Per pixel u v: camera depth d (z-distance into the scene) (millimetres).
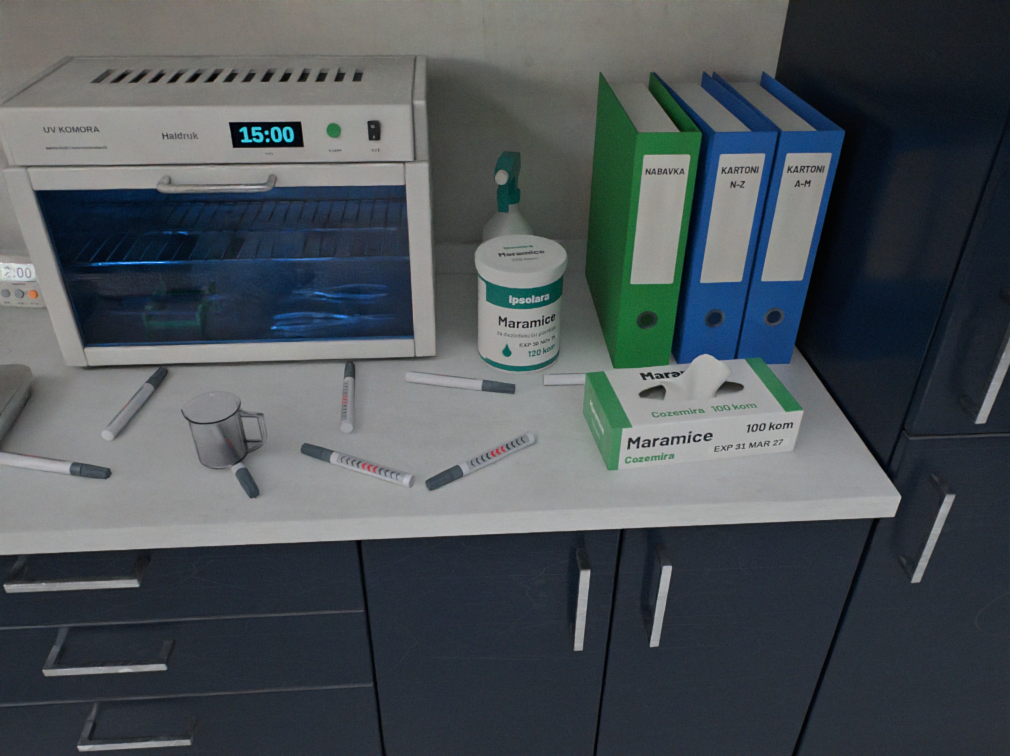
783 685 1129
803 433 1003
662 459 944
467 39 1182
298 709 1079
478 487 914
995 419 895
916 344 879
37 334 1175
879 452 962
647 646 1063
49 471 921
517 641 1039
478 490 910
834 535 976
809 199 1002
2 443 968
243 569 935
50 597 937
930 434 901
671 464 951
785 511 909
